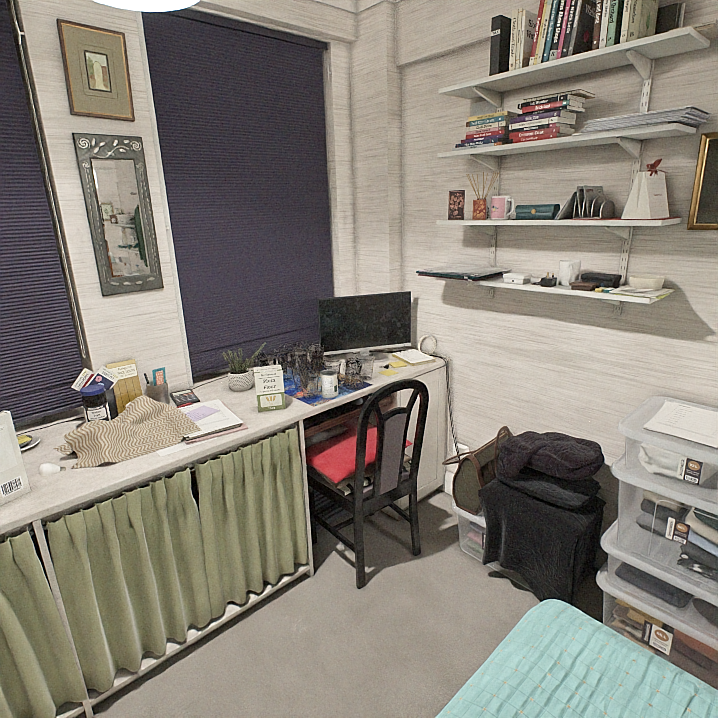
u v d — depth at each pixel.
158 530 1.669
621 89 1.731
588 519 1.829
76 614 1.542
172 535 1.730
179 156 2.075
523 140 1.815
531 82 1.901
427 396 2.046
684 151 1.633
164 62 1.963
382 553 2.353
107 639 1.637
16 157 1.699
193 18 1.986
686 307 1.731
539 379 2.235
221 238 2.281
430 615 1.987
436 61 2.266
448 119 2.288
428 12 2.190
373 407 1.867
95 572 1.564
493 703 1.053
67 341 1.926
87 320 1.929
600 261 1.917
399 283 2.727
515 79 1.846
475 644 1.849
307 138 2.485
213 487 1.776
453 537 2.448
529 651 1.177
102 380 1.915
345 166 2.641
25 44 1.645
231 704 1.654
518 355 2.289
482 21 2.012
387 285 2.686
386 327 2.619
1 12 1.596
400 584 2.156
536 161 2.019
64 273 1.980
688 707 1.030
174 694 1.695
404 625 1.944
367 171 2.607
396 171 2.538
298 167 2.486
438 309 2.592
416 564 2.273
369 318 2.579
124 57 1.814
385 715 1.601
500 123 1.869
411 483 2.218
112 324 1.995
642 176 1.573
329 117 2.549
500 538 2.054
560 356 2.132
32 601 1.452
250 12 2.060
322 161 2.575
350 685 1.707
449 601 2.054
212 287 2.298
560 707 1.039
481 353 2.446
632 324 1.880
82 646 1.579
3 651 1.432
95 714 1.635
